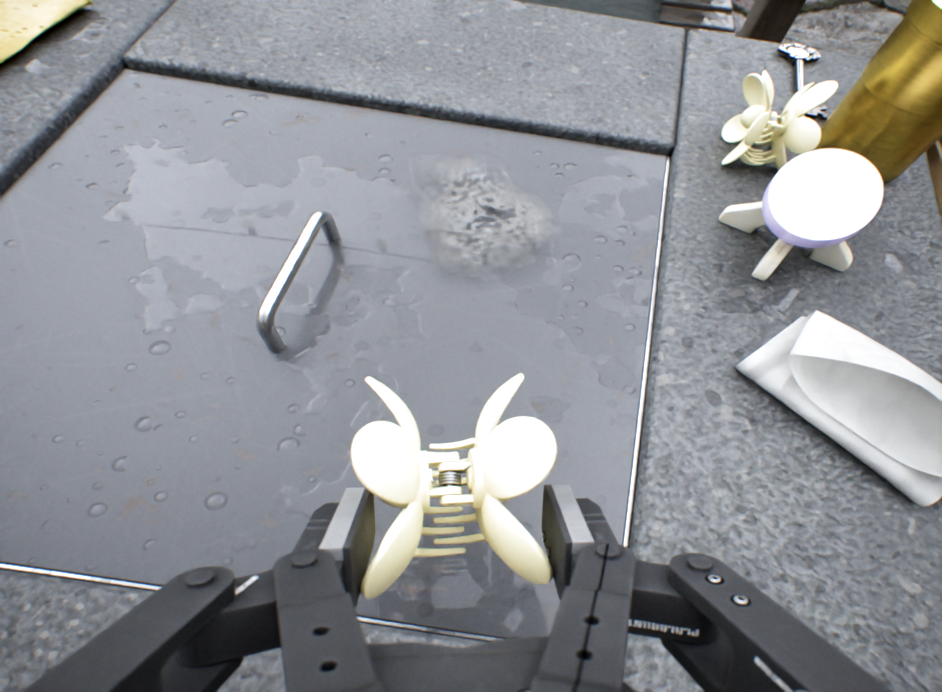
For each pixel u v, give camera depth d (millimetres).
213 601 112
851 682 95
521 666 97
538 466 147
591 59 493
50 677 92
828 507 305
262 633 120
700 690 256
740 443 320
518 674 96
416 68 465
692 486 305
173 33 460
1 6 441
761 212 381
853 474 316
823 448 323
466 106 446
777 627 108
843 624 276
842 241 343
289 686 85
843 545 295
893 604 282
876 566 291
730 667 110
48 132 399
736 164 440
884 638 274
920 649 273
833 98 495
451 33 494
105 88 436
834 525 300
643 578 130
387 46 477
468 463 178
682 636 126
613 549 131
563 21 519
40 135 394
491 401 179
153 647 99
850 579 287
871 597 283
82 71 428
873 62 384
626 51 503
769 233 405
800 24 1770
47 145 400
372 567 143
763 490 307
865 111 396
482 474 168
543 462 147
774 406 334
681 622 125
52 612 249
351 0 506
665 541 288
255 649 120
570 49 498
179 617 107
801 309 372
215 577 119
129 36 453
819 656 100
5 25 431
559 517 151
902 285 391
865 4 1863
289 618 101
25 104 405
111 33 453
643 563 136
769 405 334
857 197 351
